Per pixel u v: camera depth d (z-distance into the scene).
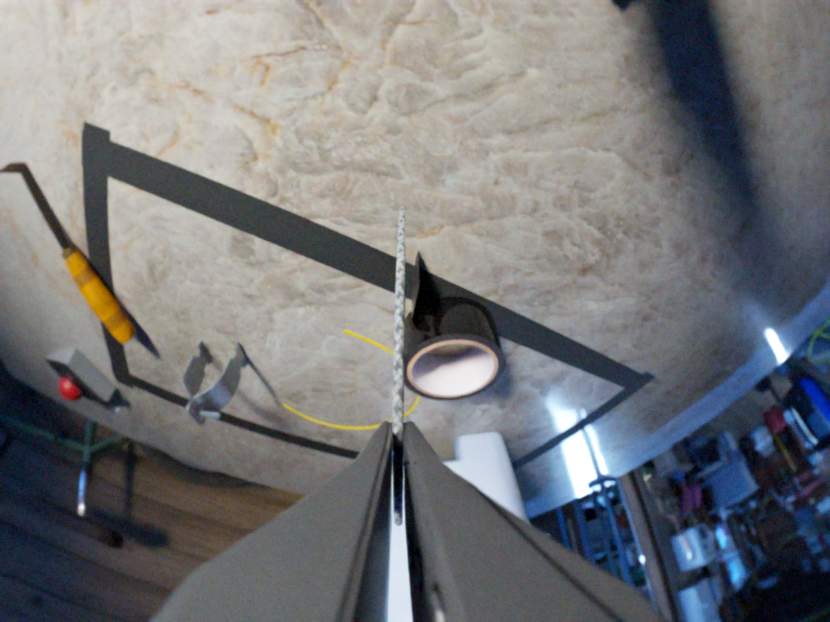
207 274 0.275
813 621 0.979
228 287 0.286
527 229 0.263
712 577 1.593
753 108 0.175
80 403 0.446
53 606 0.358
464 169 0.229
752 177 0.219
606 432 0.534
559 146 0.217
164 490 0.824
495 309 0.319
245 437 0.486
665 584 1.585
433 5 0.153
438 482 0.055
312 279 0.286
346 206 0.243
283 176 0.223
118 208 0.219
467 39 0.168
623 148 0.215
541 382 0.406
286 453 0.523
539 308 0.321
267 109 0.190
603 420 0.499
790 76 0.147
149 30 0.133
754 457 3.336
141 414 0.453
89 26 0.116
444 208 0.249
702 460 2.641
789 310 0.355
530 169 0.229
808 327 0.396
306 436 0.478
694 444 2.836
